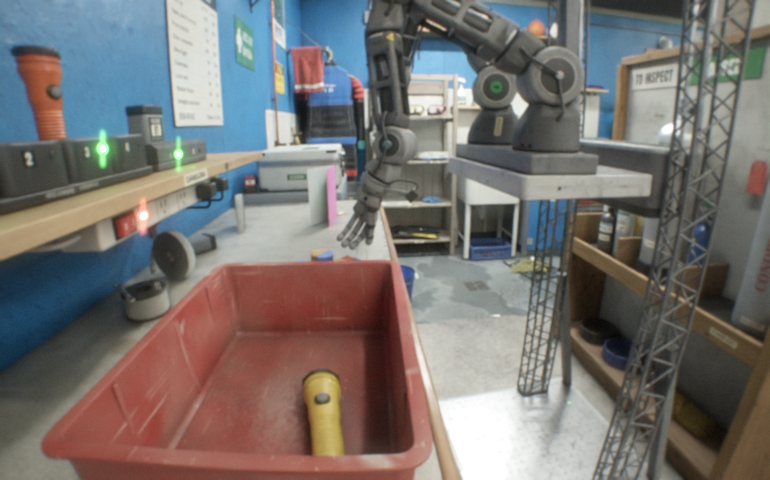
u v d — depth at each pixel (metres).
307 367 0.475
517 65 0.682
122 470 0.211
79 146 0.345
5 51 0.450
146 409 0.307
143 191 0.387
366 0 3.287
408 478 0.222
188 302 0.414
